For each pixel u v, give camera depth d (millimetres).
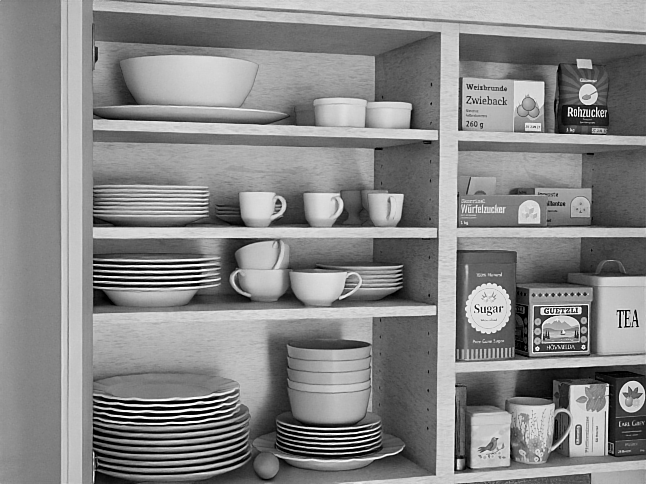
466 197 1824
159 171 1940
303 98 2018
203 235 1664
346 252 2055
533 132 1869
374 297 1873
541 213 1876
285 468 1835
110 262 1708
